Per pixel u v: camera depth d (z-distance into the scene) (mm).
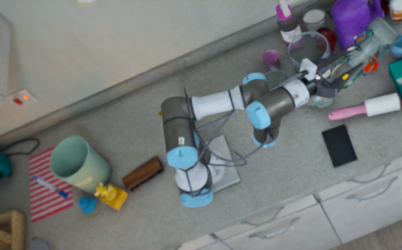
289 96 1091
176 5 1606
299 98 1100
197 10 1649
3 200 1747
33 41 1548
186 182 1277
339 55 1210
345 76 1151
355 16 1481
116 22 1590
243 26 1771
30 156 1828
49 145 1829
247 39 1800
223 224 1444
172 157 1122
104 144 1750
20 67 1619
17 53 1567
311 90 1123
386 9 1683
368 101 1468
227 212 1461
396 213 1944
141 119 1762
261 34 1799
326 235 1893
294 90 1099
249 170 1519
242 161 1544
